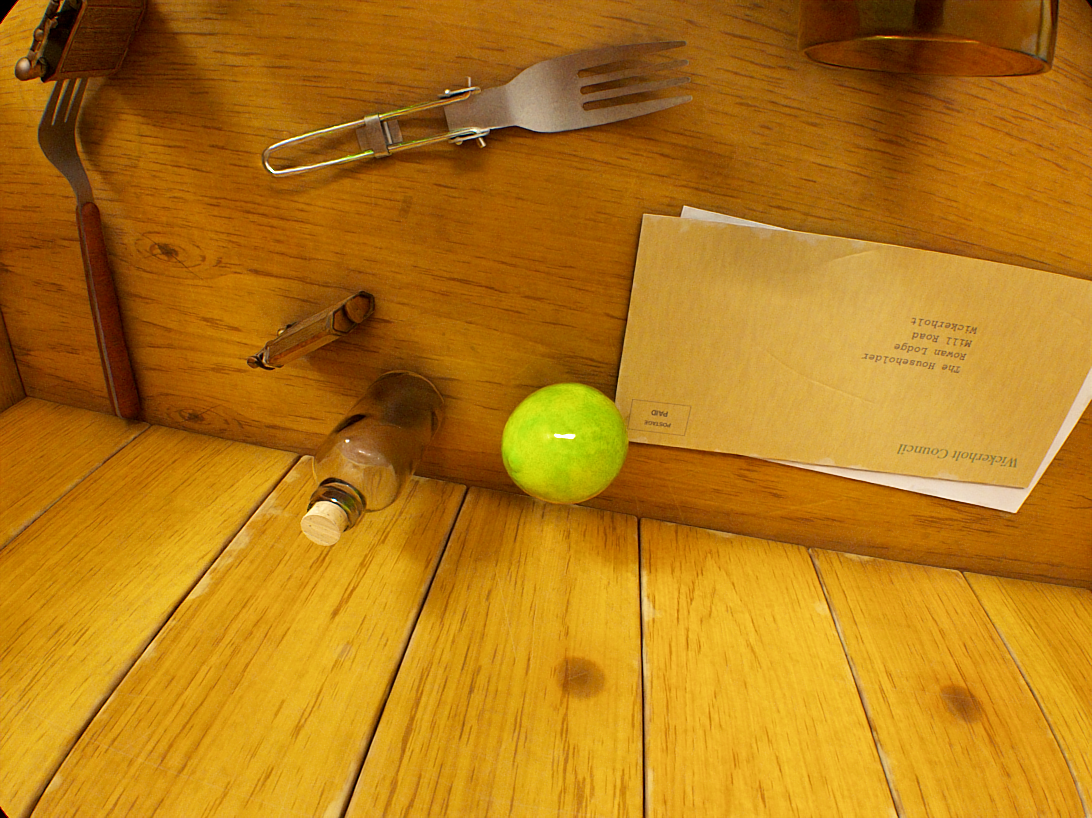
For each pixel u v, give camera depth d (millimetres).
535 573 267
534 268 254
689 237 236
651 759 197
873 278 235
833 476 290
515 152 230
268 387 300
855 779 197
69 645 194
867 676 239
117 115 236
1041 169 208
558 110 220
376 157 232
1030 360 243
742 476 296
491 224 246
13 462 271
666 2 198
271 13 211
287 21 212
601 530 299
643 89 208
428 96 223
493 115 220
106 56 212
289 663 208
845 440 275
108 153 245
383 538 272
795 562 299
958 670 247
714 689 226
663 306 252
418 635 229
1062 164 205
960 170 213
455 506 300
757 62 204
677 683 226
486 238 249
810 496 298
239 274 270
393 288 265
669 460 296
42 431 296
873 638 259
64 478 269
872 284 237
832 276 237
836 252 232
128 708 180
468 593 251
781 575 289
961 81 197
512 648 230
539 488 241
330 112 229
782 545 310
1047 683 243
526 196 239
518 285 258
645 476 303
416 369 285
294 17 211
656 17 201
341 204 248
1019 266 228
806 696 228
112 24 201
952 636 265
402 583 250
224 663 203
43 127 218
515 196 239
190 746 174
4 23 213
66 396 320
